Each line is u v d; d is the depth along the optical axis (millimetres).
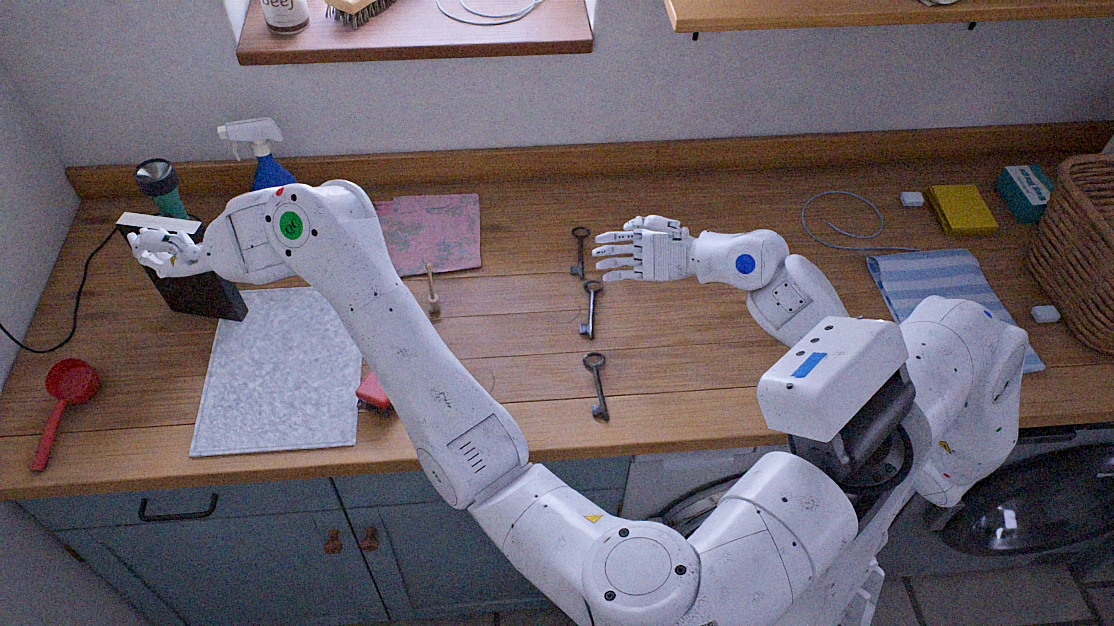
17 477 1149
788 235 1485
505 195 1544
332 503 1331
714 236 1139
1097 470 1465
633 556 638
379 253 846
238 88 1381
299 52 1310
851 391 647
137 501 1266
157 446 1184
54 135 1423
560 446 1194
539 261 1434
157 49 1311
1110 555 1891
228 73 1356
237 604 1662
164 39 1298
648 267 1204
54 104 1374
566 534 702
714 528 654
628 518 1555
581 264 1418
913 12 1127
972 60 1471
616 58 1400
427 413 800
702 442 1213
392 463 1180
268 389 1246
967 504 1573
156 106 1394
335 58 1324
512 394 1252
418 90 1416
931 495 1050
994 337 791
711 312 1364
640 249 1215
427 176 1546
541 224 1495
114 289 1377
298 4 1311
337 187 865
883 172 1603
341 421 1211
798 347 699
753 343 1323
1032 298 1395
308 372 1268
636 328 1339
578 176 1581
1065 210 1317
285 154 1500
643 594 609
